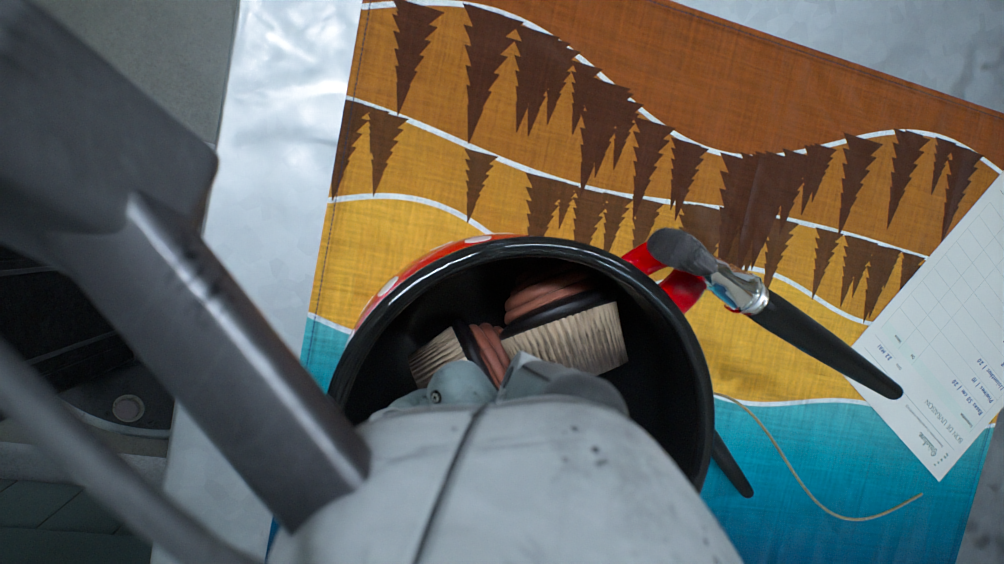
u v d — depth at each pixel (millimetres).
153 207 55
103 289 54
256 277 294
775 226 355
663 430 248
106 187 52
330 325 305
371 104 295
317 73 288
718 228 347
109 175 52
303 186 294
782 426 376
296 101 288
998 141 384
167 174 58
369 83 293
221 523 307
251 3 278
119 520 975
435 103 301
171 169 59
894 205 372
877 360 385
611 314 243
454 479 57
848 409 386
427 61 298
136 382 847
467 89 304
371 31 290
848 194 364
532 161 317
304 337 303
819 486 389
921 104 367
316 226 298
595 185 326
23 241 55
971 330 399
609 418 69
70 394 830
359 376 283
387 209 303
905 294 382
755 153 346
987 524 429
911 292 383
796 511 388
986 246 392
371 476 60
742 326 360
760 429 373
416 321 313
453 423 68
